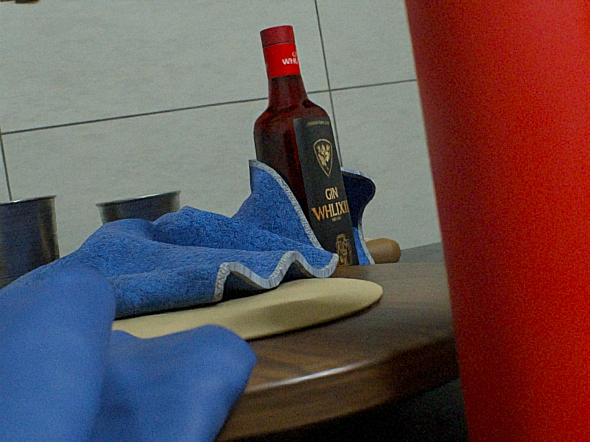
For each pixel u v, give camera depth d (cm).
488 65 20.7
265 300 35.6
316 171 48.8
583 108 20.4
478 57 20.8
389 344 25.8
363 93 80.8
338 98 79.9
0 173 69.6
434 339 26.3
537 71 20.3
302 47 78.7
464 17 20.8
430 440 27.0
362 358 25.0
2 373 21.5
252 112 77.0
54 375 21.5
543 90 20.3
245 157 76.8
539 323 20.9
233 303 36.3
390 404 25.6
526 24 20.3
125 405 23.0
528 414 21.3
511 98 20.5
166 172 74.3
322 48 79.3
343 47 80.1
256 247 43.9
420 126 82.8
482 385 22.2
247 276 36.5
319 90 79.2
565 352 20.7
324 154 50.0
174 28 74.6
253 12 77.1
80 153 71.8
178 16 74.7
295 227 47.6
